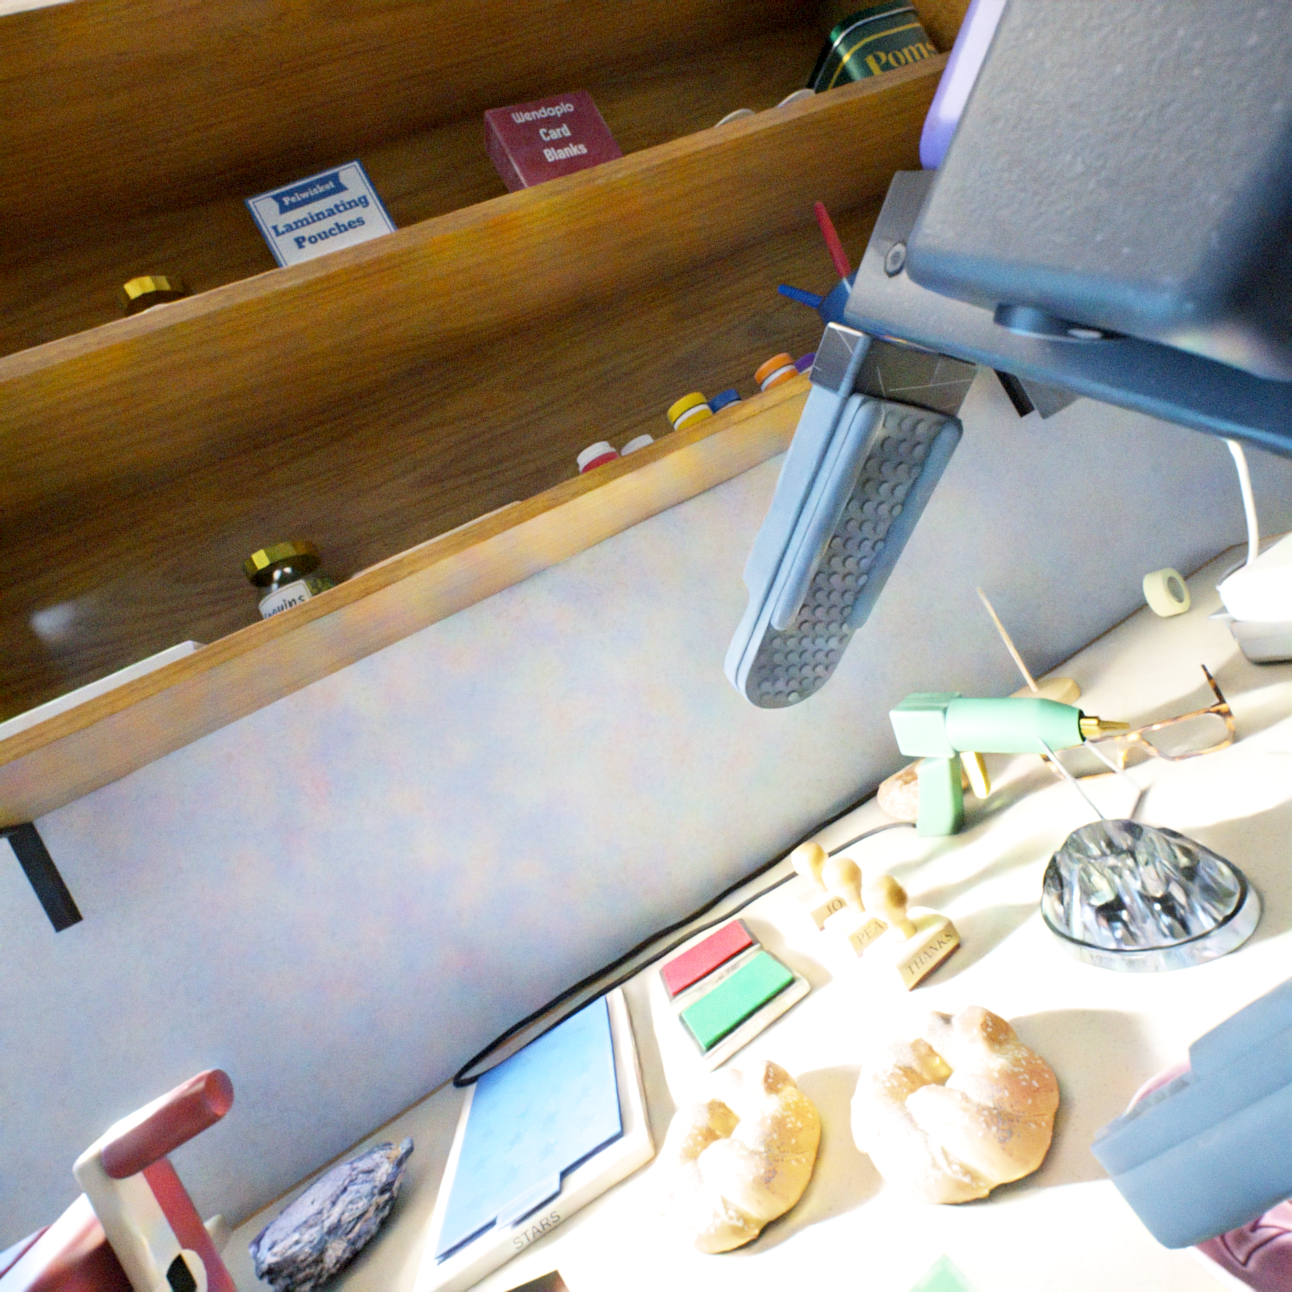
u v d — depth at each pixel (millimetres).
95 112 519
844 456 112
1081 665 723
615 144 640
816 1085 344
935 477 122
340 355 557
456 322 596
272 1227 397
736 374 718
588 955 629
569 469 662
